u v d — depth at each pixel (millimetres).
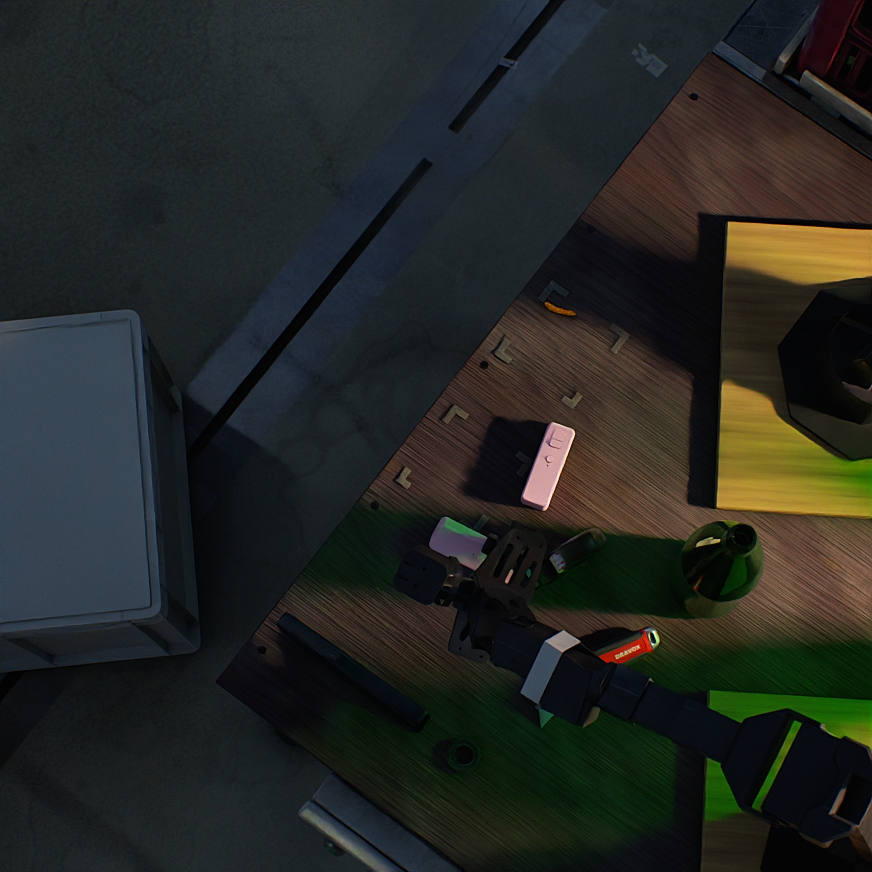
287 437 3018
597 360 2378
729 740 1889
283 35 3155
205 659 2947
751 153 2434
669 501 2343
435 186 3103
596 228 2413
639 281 2399
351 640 2308
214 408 3028
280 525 2990
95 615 2537
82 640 2778
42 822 2897
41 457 2580
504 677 2299
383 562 2327
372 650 2305
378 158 3112
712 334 2385
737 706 2277
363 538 2333
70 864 2885
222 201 3097
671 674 2300
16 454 2581
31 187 3102
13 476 2574
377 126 3123
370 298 3064
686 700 1913
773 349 2366
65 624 2534
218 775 2912
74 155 3113
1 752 2918
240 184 3103
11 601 2540
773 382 2357
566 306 2392
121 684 2939
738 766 1872
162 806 2902
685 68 3144
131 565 2550
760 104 2447
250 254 3079
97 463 2578
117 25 3159
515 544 2067
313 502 2997
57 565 2550
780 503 2327
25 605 2539
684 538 2333
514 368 2376
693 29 3158
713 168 2429
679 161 2431
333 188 3102
